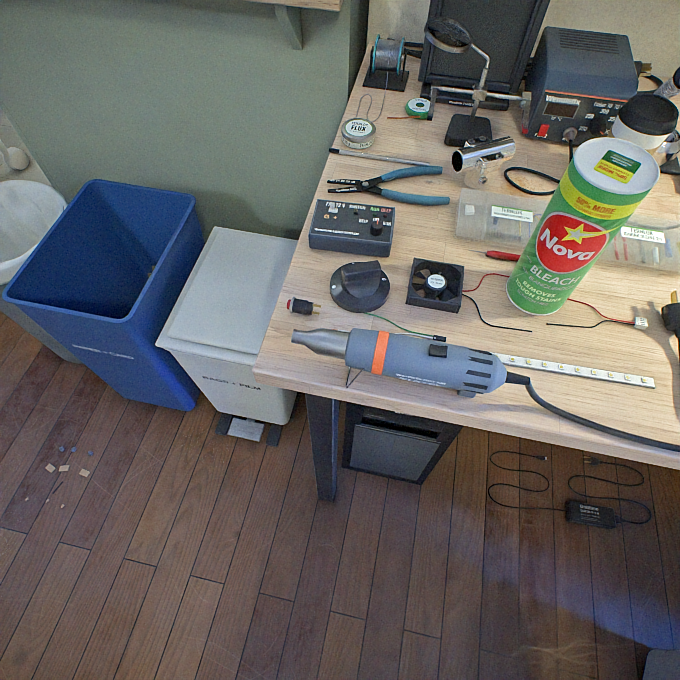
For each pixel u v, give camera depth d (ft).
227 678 3.135
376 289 1.639
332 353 1.408
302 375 1.511
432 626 3.309
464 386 1.356
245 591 3.412
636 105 1.750
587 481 3.872
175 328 2.939
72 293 3.380
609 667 3.194
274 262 3.243
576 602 3.400
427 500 3.774
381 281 1.675
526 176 2.052
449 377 1.343
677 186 2.029
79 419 4.109
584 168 1.191
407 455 3.218
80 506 3.716
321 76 2.826
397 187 2.003
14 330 4.598
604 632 3.303
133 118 3.401
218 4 2.602
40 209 3.584
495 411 1.452
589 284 1.729
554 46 2.069
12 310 3.515
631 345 1.588
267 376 1.528
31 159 5.992
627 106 1.747
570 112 2.031
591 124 2.032
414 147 2.152
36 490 3.779
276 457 3.948
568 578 3.483
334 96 2.918
